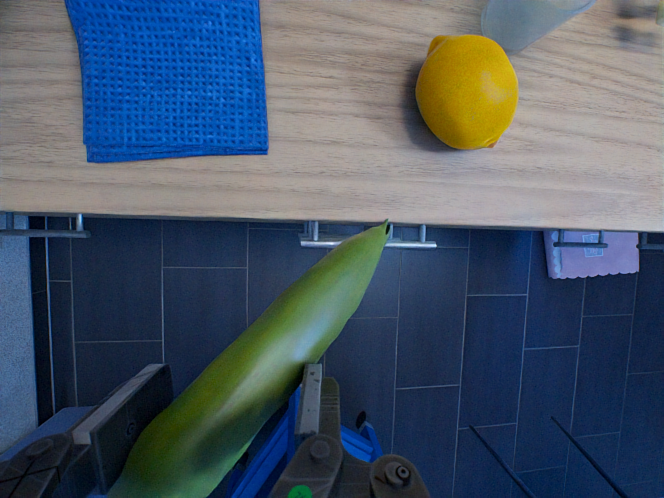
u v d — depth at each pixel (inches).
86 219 37.00
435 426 46.52
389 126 10.21
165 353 39.55
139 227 38.03
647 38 11.60
